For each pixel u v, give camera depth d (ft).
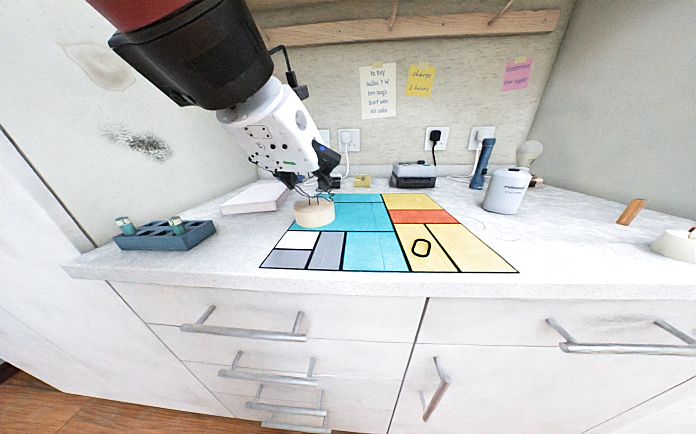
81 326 1.158
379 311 0.819
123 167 0.963
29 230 0.760
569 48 1.522
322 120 2.053
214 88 0.385
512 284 0.587
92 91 0.834
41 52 0.685
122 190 0.960
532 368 0.972
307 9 1.617
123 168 0.963
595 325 0.772
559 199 1.325
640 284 0.551
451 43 1.655
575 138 1.500
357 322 0.870
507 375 1.024
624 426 1.323
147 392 1.715
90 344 1.286
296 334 0.748
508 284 0.588
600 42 1.314
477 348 0.911
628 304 0.700
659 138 1.051
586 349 0.643
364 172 2.143
